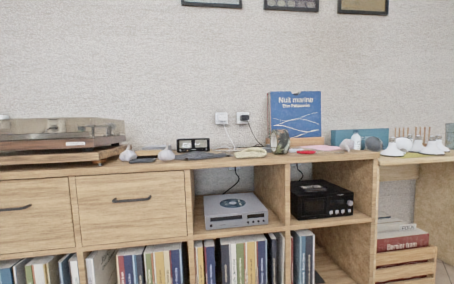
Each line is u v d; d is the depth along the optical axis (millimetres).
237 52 1266
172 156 811
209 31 1232
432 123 1505
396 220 1236
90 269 784
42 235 738
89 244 763
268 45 1288
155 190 779
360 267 1002
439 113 1505
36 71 1127
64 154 722
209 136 1289
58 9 1114
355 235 1025
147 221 785
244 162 809
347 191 943
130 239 782
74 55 1145
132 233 781
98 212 757
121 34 1168
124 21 1164
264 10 1266
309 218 914
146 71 1204
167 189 785
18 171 708
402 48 1417
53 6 1110
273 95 1221
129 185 764
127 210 771
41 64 1127
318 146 1163
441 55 1464
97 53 1160
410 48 1426
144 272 829
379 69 1408
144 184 771
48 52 1126
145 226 786
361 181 972
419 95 1469
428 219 1427
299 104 1246
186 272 1035
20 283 767
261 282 884
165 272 821
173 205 793
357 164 992
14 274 749
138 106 1215
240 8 1239
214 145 1298
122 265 799
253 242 863
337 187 1007
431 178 1398
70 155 724
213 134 1291
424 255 1070
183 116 1256
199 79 1249
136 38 1181
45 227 737
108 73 1177
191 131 1271
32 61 1120
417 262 1093
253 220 873
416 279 1085
